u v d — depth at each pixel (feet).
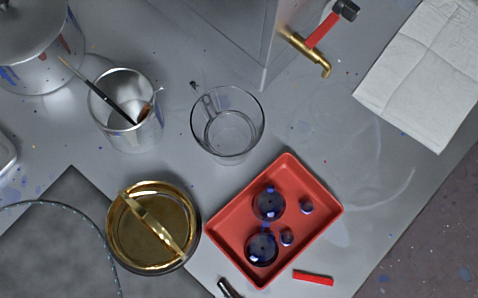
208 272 2.231
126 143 2.183
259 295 2.210
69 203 2.286
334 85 2.442
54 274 2.213
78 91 2.420
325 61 2.081
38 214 2.273
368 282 5.114
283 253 2.244
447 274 5.141
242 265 2.228
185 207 2.269
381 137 2.384
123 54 2.467
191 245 2.126
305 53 2.094
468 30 2.509
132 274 2.217
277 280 2.226
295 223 2.276
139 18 2.513
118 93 2.298
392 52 2.477
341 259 2.251
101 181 2.320
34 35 2.077
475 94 2.434
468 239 5.226
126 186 2.316
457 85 2.444
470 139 2.387
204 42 2.378
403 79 2.447
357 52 2.484
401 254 5.182
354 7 2.270
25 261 2.225
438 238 5.225
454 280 5.128
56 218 2.270
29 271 2.215
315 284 2.224
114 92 2.268
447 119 2.403
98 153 2.350
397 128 2.396
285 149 2.365
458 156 2.367
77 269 2.219
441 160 2.362
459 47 2.490
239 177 2.332
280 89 2.434
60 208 2.281
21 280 2.206
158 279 2.213
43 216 2.271
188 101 2.415
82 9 2.521
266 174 2.273
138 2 2.533
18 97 2.409
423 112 2.410
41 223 2.264
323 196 2.259
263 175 2.246
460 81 2.449
